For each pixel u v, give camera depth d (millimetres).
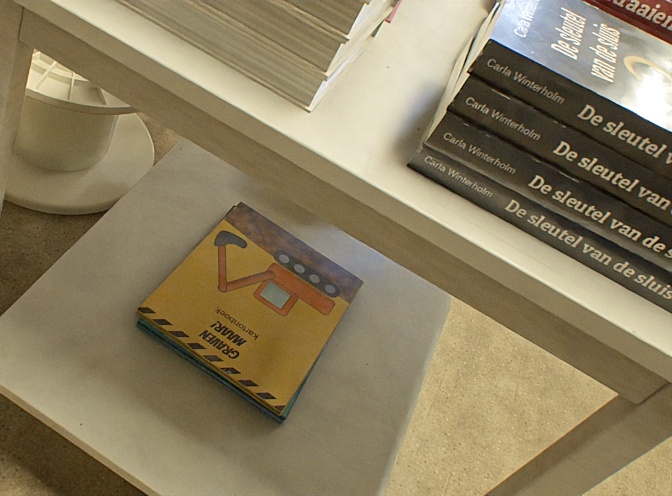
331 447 957
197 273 1060
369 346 1092
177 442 902
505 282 496
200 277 1056
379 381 1053
